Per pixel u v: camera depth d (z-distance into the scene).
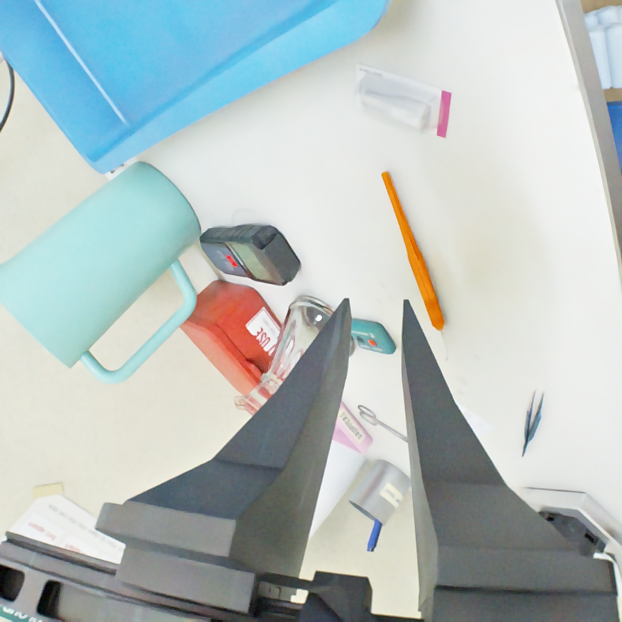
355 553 0.787
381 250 0.323
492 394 0.366
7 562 0.094
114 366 0.662
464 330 0.327
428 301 0.313
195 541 0.070
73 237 0.419
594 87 0.164
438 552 0.064
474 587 0.061
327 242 0.362
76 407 0.630
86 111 0.398
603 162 0.174
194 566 0.083
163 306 0.703
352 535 0.819
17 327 0.570
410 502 0.814
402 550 0.748
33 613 0.086
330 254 0.372
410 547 0.746
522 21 0.153
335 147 0.275
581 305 0.236
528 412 0.338
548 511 0.419
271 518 0.088
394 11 0.184
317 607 0.070
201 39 0.269
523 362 0.308
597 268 0.212
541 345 0.282
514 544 0.064
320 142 0.280
